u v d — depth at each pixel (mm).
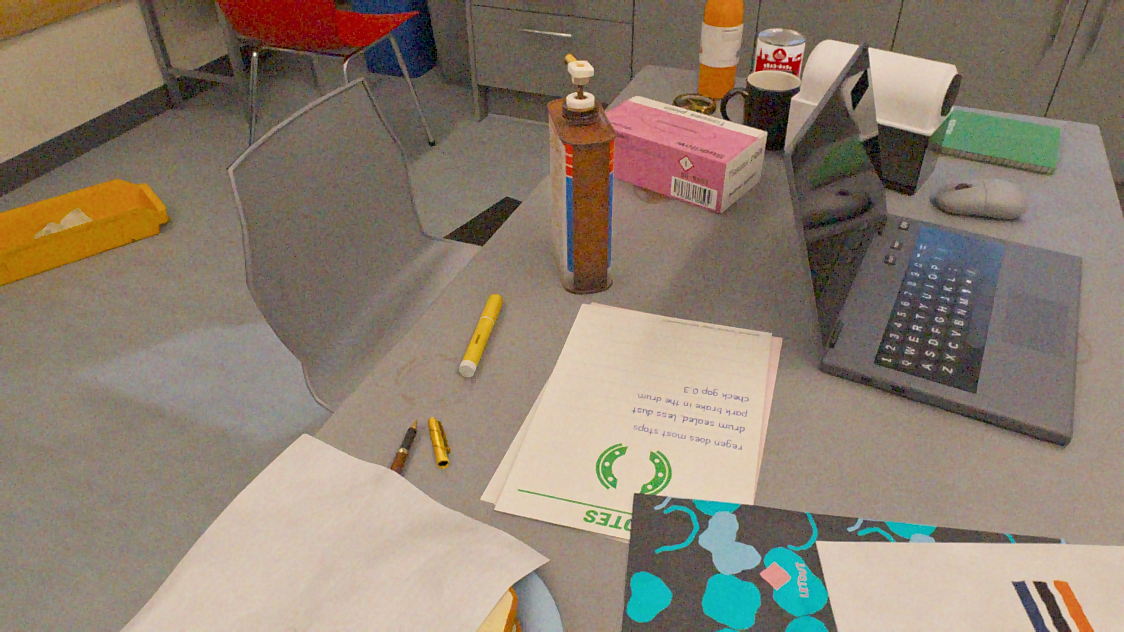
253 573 631
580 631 589
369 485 691
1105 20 2040
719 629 586
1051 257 938
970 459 716
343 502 682
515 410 773
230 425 1773
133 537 1538
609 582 621
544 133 2938
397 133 2955
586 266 900
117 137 2961
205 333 2033
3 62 2527
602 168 830
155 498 1613
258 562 640
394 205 1389
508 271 960
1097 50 2121
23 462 1695
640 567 629
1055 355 800
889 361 796
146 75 3025
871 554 633
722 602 603
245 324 2060
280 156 1141
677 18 2506
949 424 750
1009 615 591
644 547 642
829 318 811
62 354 1975
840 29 2339
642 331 862
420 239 1438
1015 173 1137
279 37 2322
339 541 650
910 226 997
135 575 1471
